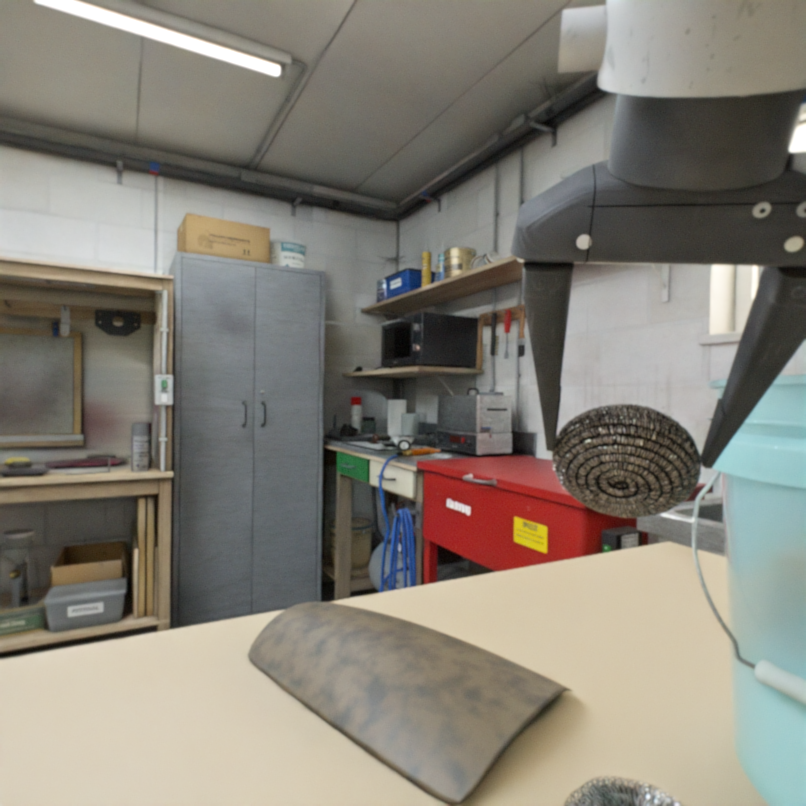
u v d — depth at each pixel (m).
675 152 0.176
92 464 2.250
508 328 2.318
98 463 2.266
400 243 3.401
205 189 2.855
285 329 2.652
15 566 2.241
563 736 0.414
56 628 2.042
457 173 2.645
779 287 0.209
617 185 0.197
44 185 2.510
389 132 2.523
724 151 0.171
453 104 2.278
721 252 0.200
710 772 0.376
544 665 0.525
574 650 0.557
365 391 3.333
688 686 0.490
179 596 2.437
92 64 2.037
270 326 2.616
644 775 0.372
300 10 1.735
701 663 0.534
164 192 2.759
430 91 2.181
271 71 1.940
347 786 0.357
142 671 0.502
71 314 2.307
